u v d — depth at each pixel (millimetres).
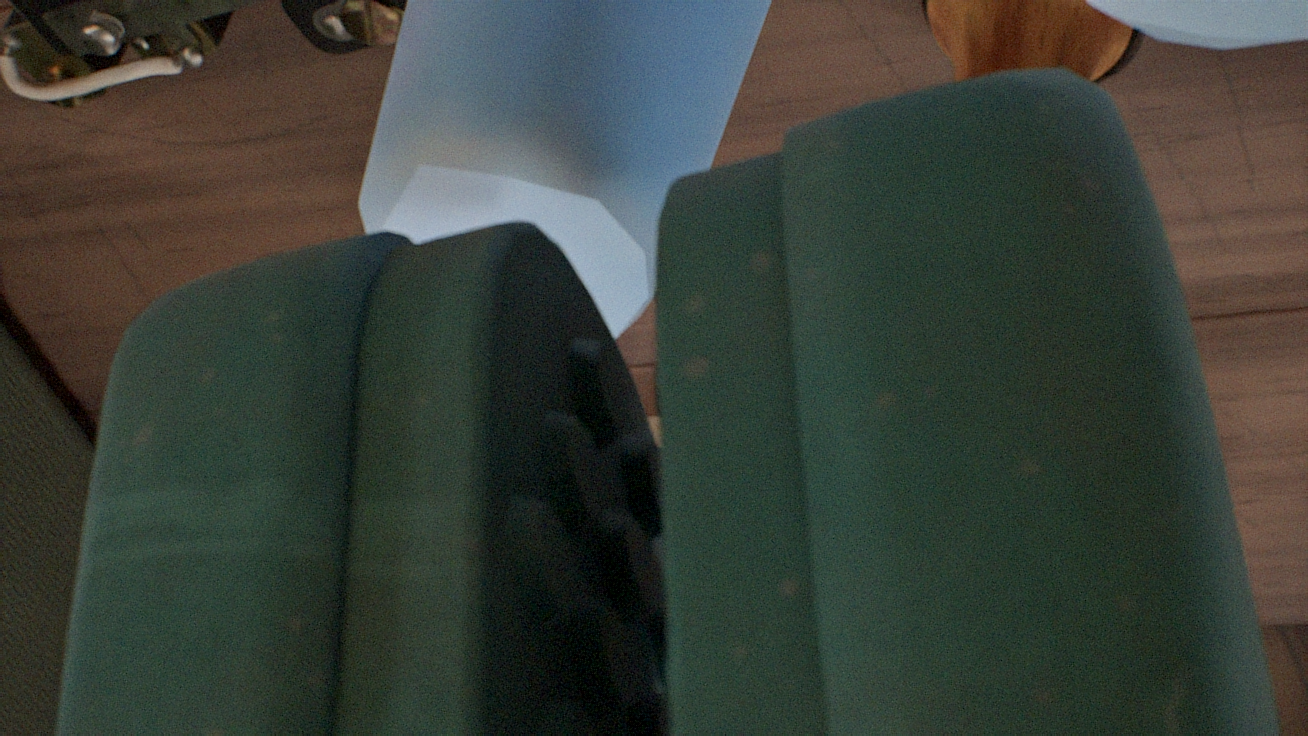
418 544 53
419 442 55
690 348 54
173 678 52
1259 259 410
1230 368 435
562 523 56
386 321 58
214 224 462
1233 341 429
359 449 56
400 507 54
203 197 456
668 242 57
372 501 54
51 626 484
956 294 52
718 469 52
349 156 437
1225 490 53
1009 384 50
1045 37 357
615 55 76
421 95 76
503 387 57
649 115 76
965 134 55
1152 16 63
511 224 62
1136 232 54
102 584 55
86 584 56
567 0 77
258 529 54
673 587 50
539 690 54
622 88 76
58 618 486
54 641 484
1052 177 54
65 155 454
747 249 56
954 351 51
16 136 452
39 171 460
